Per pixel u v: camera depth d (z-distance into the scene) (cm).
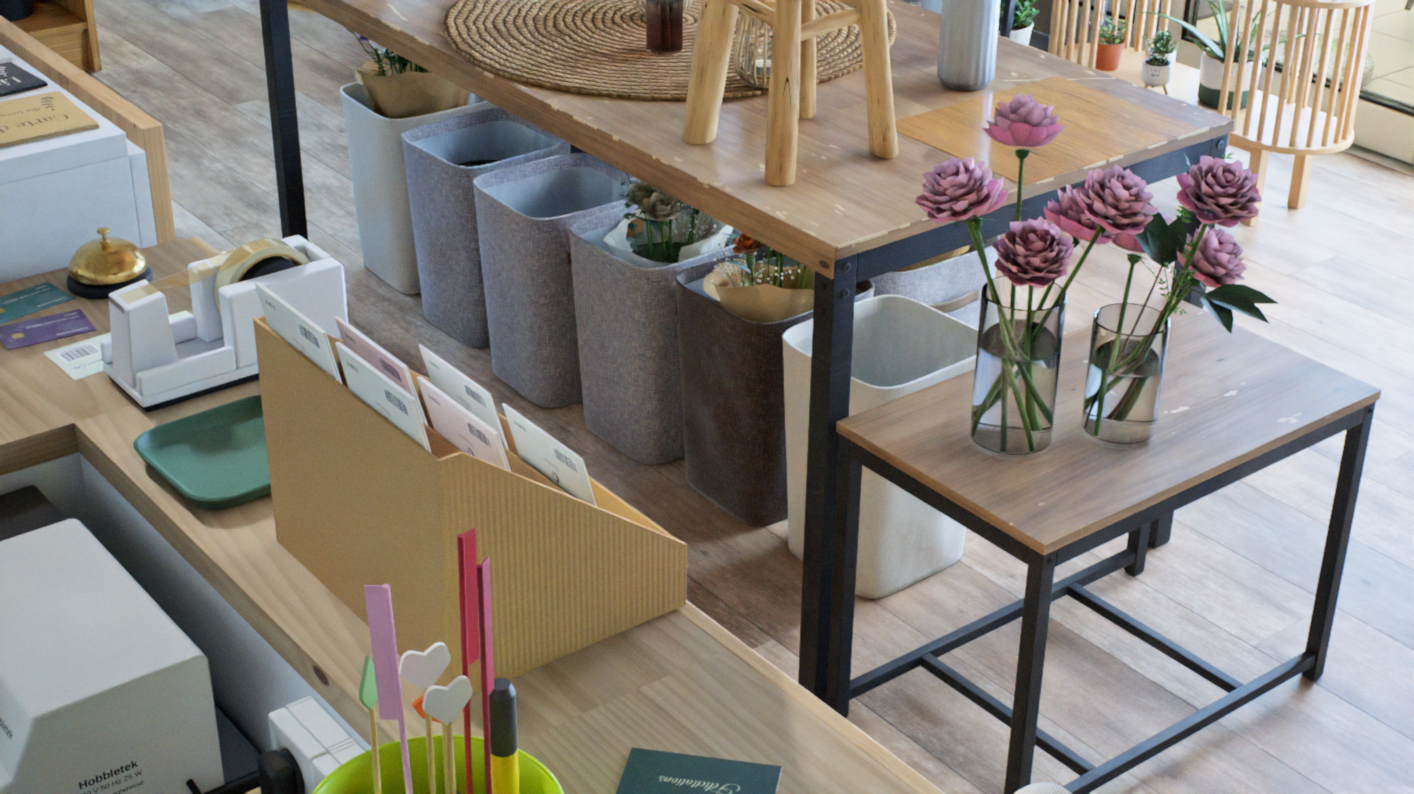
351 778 125.0
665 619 152.4
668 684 145.2
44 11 546.1
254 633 156.1
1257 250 448.1
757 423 332.4
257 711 160.9
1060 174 283.7
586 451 365.5
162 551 168.7
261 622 154.1
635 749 138.3
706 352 335.6
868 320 332.4
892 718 296.7
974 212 243.6
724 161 286.7
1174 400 279.4
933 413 275.4
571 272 366.9
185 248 211.9
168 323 180.2
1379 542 341.0
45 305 199.2
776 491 341.3
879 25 278.9
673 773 136.0
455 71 327.1
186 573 165.3
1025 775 264.6
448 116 408.2
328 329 188.4
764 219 271.2
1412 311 421.1
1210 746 291.6
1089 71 322.8
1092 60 479.5
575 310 362.5
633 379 353.8
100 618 155.5
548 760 137.4
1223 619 320.2
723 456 341.1
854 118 302.7
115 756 150.1
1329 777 285.7
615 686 144.9
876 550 319.2
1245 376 286.1
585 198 391.3
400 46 339.7
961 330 323.7
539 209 387.8
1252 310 245.5
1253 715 298.2
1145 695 302.3
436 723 140.8
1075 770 280.7
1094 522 251.0
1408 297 427.2
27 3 539.8
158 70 546.7
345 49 563.9
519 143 410.7
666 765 136.8
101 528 181.0
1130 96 312.6
